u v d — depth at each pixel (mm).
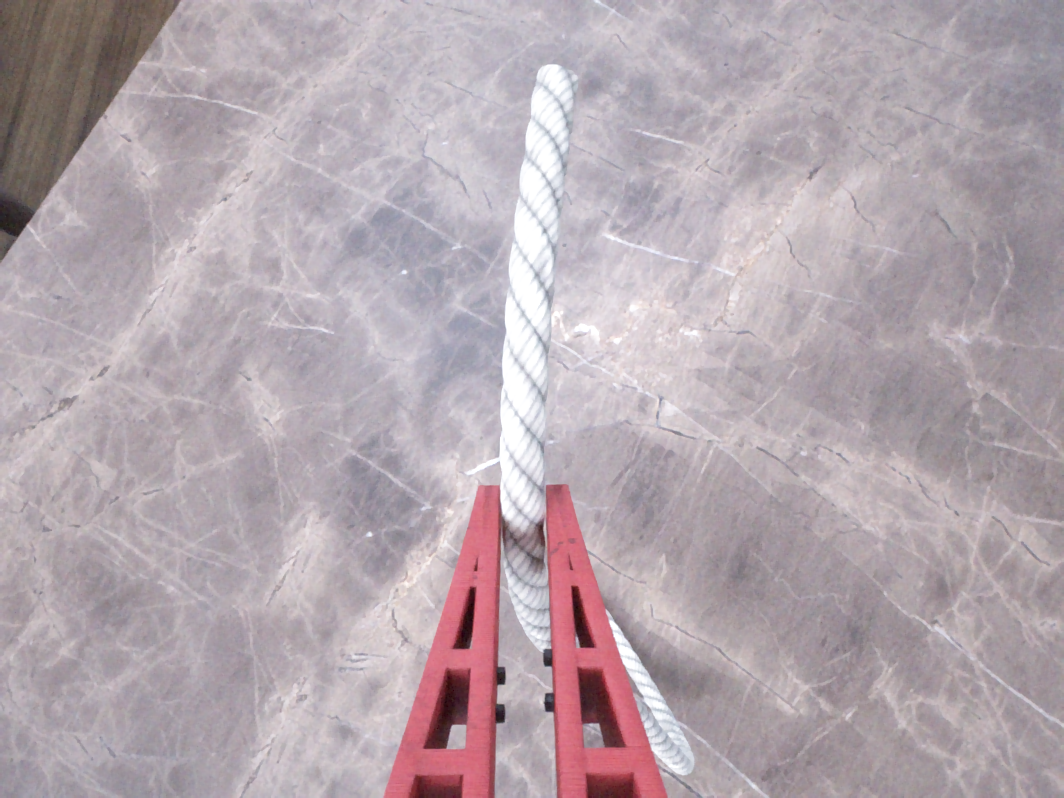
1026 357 413
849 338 428
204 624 437
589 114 484
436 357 458
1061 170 435
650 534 416
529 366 132
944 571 393
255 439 460
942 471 405
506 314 134
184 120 524
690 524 415
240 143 513
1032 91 449
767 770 382
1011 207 434
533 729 400
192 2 547
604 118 482
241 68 528
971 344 418
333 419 457
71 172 525
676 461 424
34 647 447
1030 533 392
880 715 381
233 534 448
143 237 505
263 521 447
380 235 483
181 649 435
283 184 501
